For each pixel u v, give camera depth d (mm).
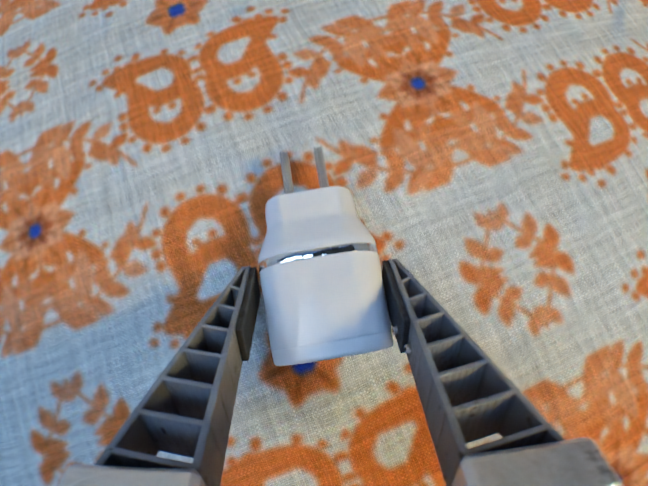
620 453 118
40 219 142
